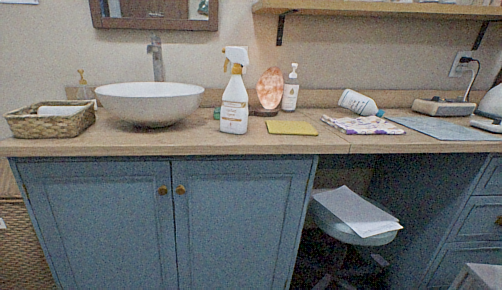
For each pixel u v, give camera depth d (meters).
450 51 1.197
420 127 0.957
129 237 0.933
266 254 1.022
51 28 1.043
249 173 0.847
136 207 0.876
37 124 0.759
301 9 0.929
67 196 0.837
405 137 0.863
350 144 0.799
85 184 0.822
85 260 0.969
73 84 1.146
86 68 1.120
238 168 0.835
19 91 1.143
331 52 1.162
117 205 0.867
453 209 1.005
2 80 1.118
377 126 0.947
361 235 0.988
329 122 0.989
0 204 0.979
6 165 1.176
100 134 0.829
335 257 1.265
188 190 0.855
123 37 1.076
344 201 1.199
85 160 0.787
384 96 1.255
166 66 1.139
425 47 1.181
